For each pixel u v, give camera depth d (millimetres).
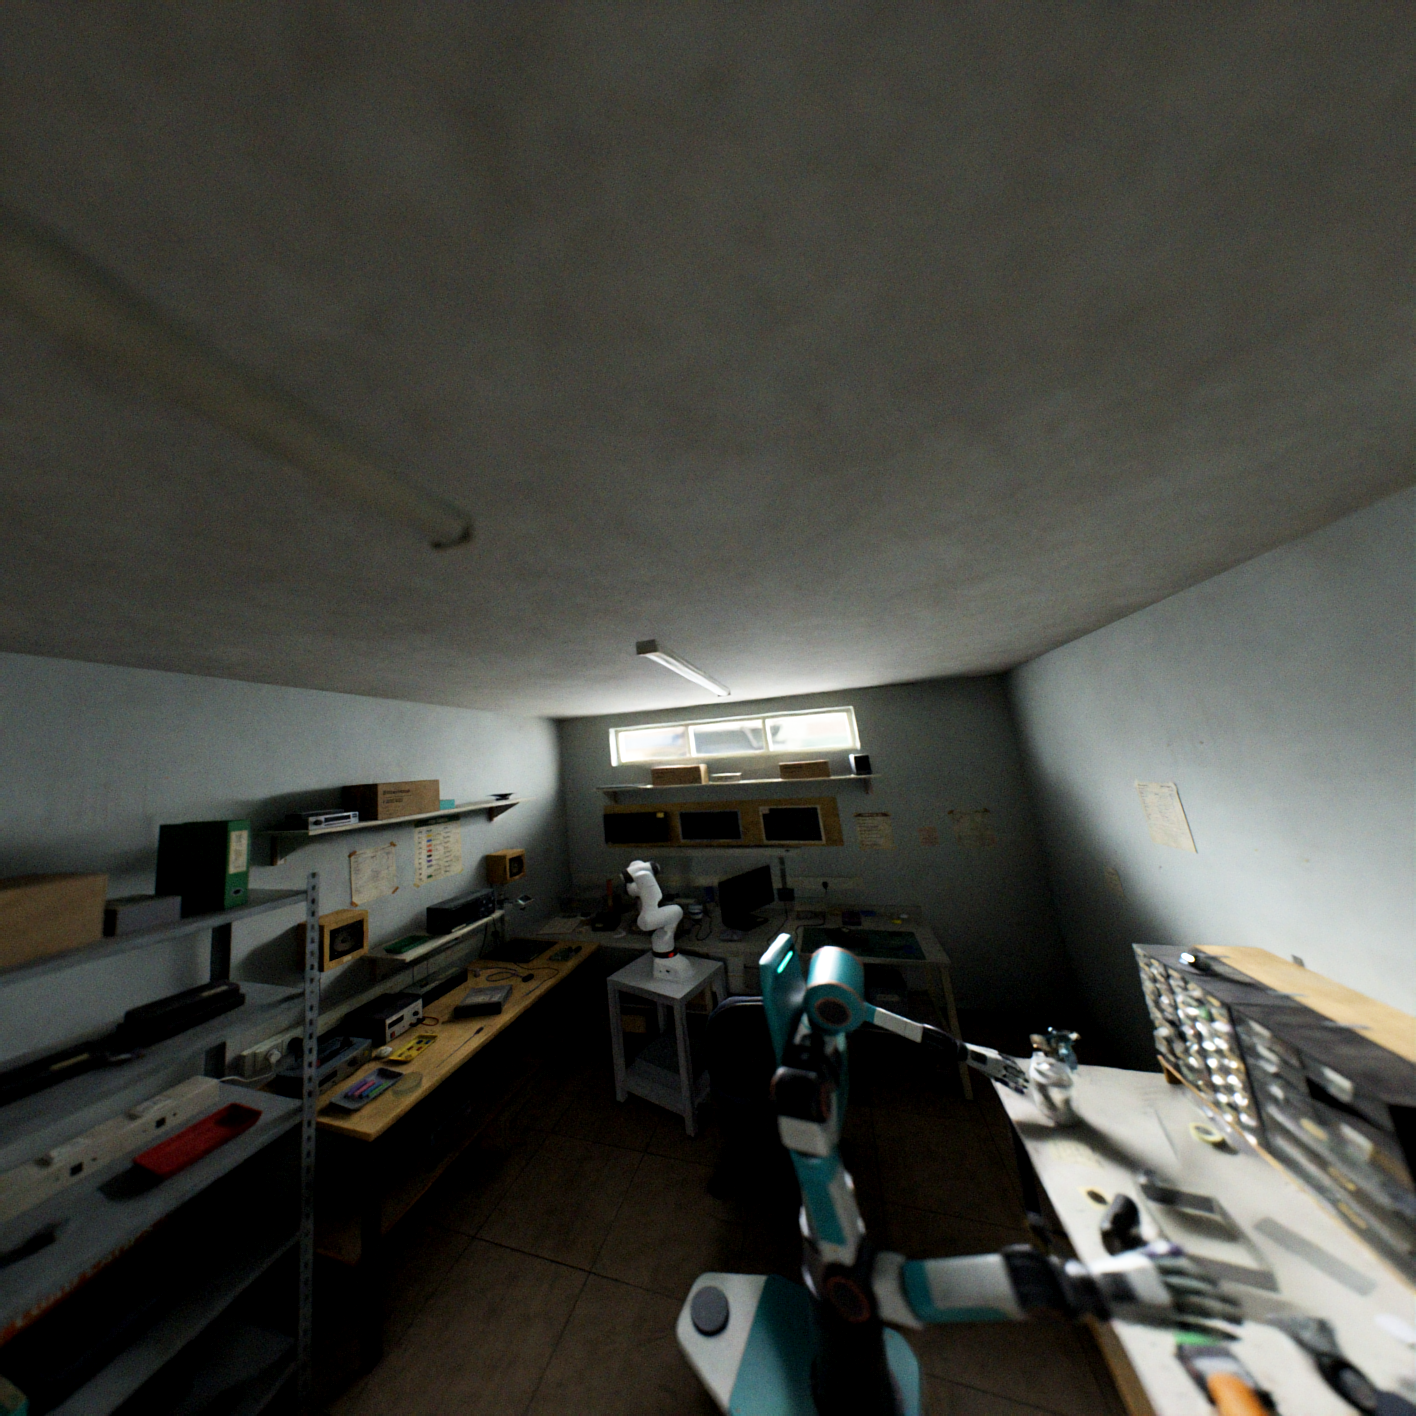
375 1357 1236
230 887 1252
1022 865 2627
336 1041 1647
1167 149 322
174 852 1308
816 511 773
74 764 1282
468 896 2292
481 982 2191
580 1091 2235
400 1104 1400
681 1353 1218
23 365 425
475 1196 1713
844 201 340
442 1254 1512
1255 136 318
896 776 2887
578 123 290
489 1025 1810
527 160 306
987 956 2624
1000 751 2731
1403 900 940
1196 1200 981
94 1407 894
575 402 510
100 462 553
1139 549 1023
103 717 1348
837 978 1041
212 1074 1421
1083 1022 2433
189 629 1130
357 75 264
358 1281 1294
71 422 492
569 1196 1688
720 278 389
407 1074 1541
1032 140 313
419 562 861
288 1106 1295
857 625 1491
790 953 1203
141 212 320
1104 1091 1298
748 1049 1598
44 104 267
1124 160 327
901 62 273
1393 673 894
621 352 452
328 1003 1788
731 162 314
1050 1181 1045
